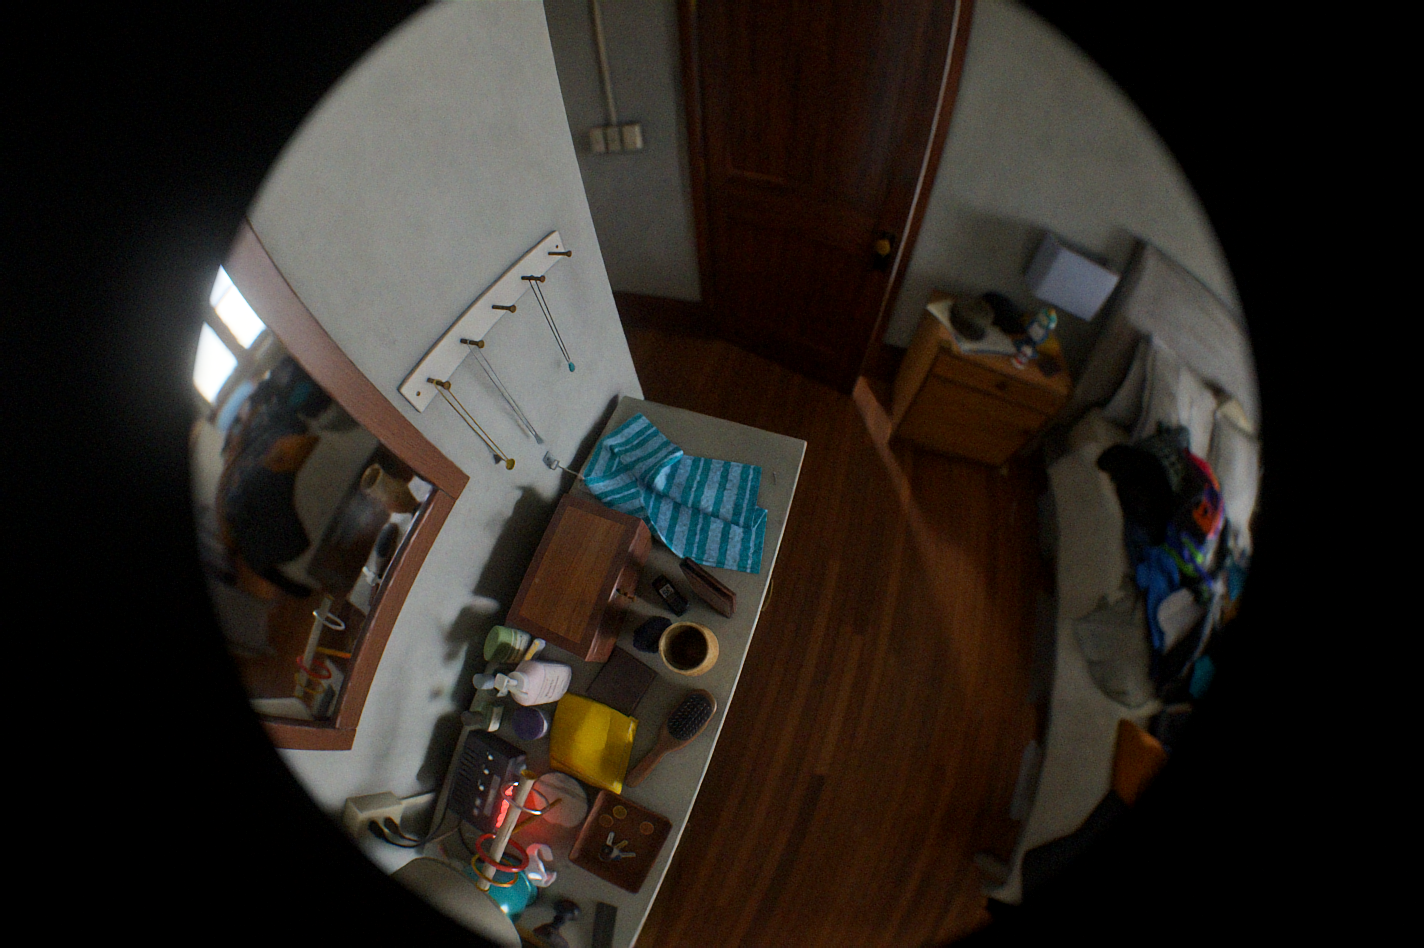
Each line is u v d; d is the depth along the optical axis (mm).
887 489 1709
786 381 2073
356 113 164
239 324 139
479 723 469
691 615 655
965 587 1434
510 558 675
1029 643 1259
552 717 548
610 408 945
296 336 203
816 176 1172
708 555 711
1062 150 740
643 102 1144
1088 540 1015
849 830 948
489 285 463
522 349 579
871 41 668
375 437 336
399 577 389
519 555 703
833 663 1319
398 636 406
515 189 432
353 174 203
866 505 1671
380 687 362
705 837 964
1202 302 711
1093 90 484
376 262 280
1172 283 772
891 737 1139
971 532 1568
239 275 120
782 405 1984
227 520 151
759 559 704
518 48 292
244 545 171
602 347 827
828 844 923
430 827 408
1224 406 801
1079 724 703
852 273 1429
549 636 528
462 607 551
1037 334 1131
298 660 224
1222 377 799
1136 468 913
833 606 1441
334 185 188
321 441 263
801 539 1601
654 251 1837
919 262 1413
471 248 406
